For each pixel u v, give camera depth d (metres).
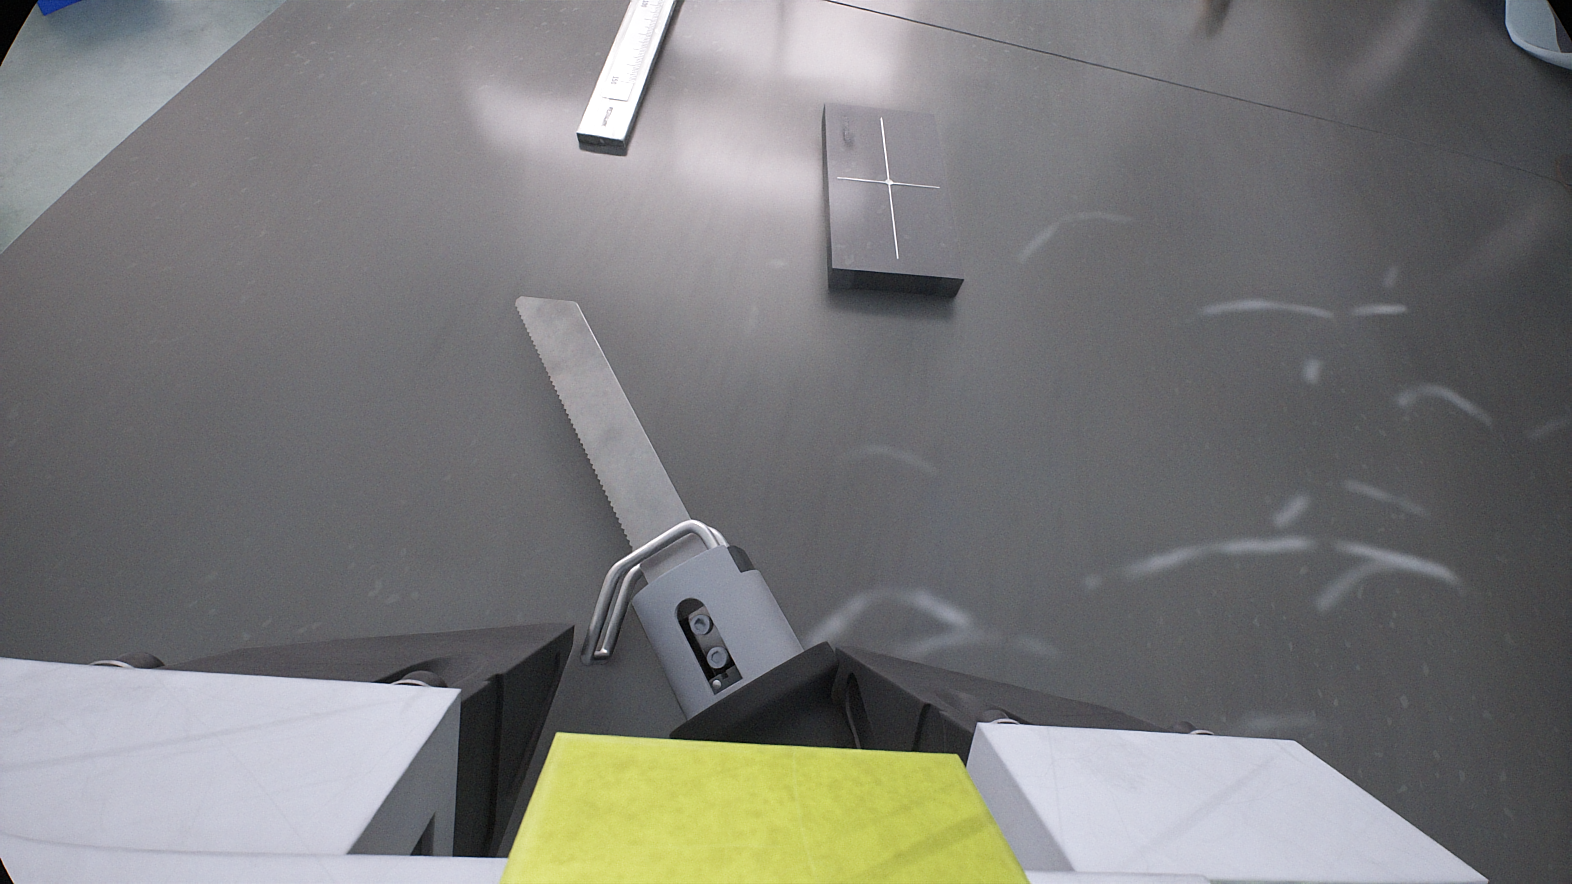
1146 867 0.051
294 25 0.216
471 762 0.066
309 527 0.137
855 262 0.181
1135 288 0.201
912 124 0.215
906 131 0.213
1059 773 0.062
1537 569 0.168
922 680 0.100
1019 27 0.269
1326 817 0.061
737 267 0.186
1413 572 0.163
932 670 0.111
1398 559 0.165
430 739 0.054
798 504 0.153
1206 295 0.204
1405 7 0.324
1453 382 0.198
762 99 0.225
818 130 0.220
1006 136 0.231
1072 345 0.187
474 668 0.080
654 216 0.192
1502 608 0.161
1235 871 0.052
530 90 0.213
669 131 0.211
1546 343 0.212
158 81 1.380
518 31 0.228
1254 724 0.140
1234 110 0.258
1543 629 0.160
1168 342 0.192
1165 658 0.145
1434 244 0.231
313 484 0.141
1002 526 0.156
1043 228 0.210
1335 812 0.062
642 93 0.215
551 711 0.125
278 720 0.052
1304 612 0.154
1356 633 0.153
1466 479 0.180
